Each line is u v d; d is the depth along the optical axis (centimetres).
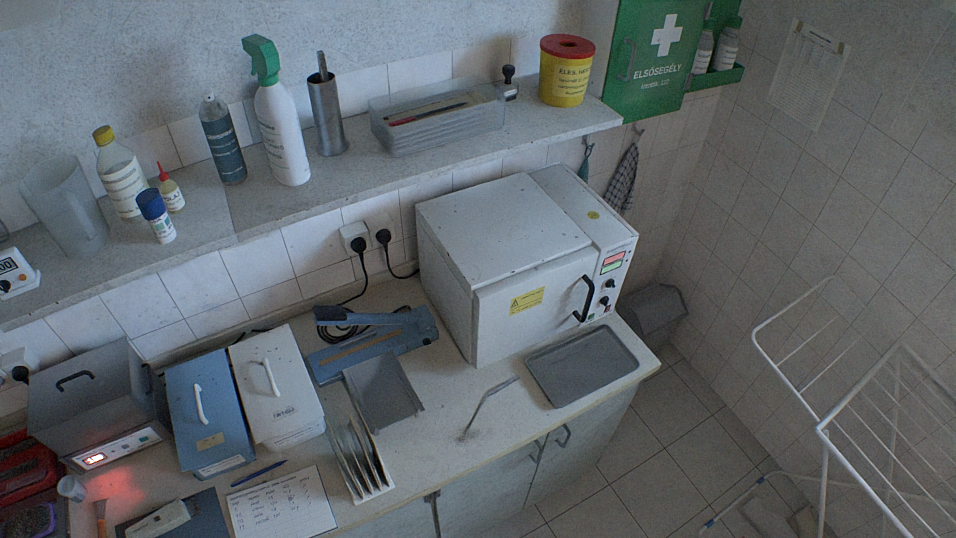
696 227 198.6
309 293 131.8
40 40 61.9
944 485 124.0
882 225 125.6
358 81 99.1
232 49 81.5
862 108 119.2
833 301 149.9
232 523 93.5
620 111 126.0
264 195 85.2
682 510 182.3
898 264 124.1
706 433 205.4
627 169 161.9
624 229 115.1
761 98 149.7
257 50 69.8
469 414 115.1
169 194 78.3
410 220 133.0
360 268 135.4
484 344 113.1
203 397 104.4
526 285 105.1
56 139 72.9
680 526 177.9
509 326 113.1
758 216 168.5
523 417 115.0
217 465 97.5
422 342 124.9
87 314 98.6
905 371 130.0
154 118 81.6
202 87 83.0
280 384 108.0
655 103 130.7
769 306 176.8
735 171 171.0
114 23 67.0
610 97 120.7
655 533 176.4
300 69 91.0
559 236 112.6
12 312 64.9
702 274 204.4
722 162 174.9
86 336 101.9
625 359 126.1
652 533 176.4
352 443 108.9
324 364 117.2
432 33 99.8
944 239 108.7
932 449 125.6
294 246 119.0
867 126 119.8
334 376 116.7
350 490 96.0
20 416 101.9
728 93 160.9
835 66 121.7
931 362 120.9
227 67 83.2
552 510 183.0
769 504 182.2
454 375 122.1
